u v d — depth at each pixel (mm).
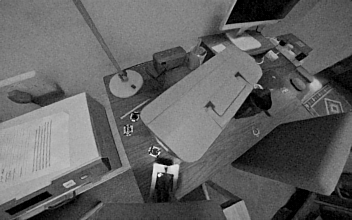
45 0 206
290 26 863
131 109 396
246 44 472
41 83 327
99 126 371
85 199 808
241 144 385
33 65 296
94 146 298
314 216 740
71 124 315
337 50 723
